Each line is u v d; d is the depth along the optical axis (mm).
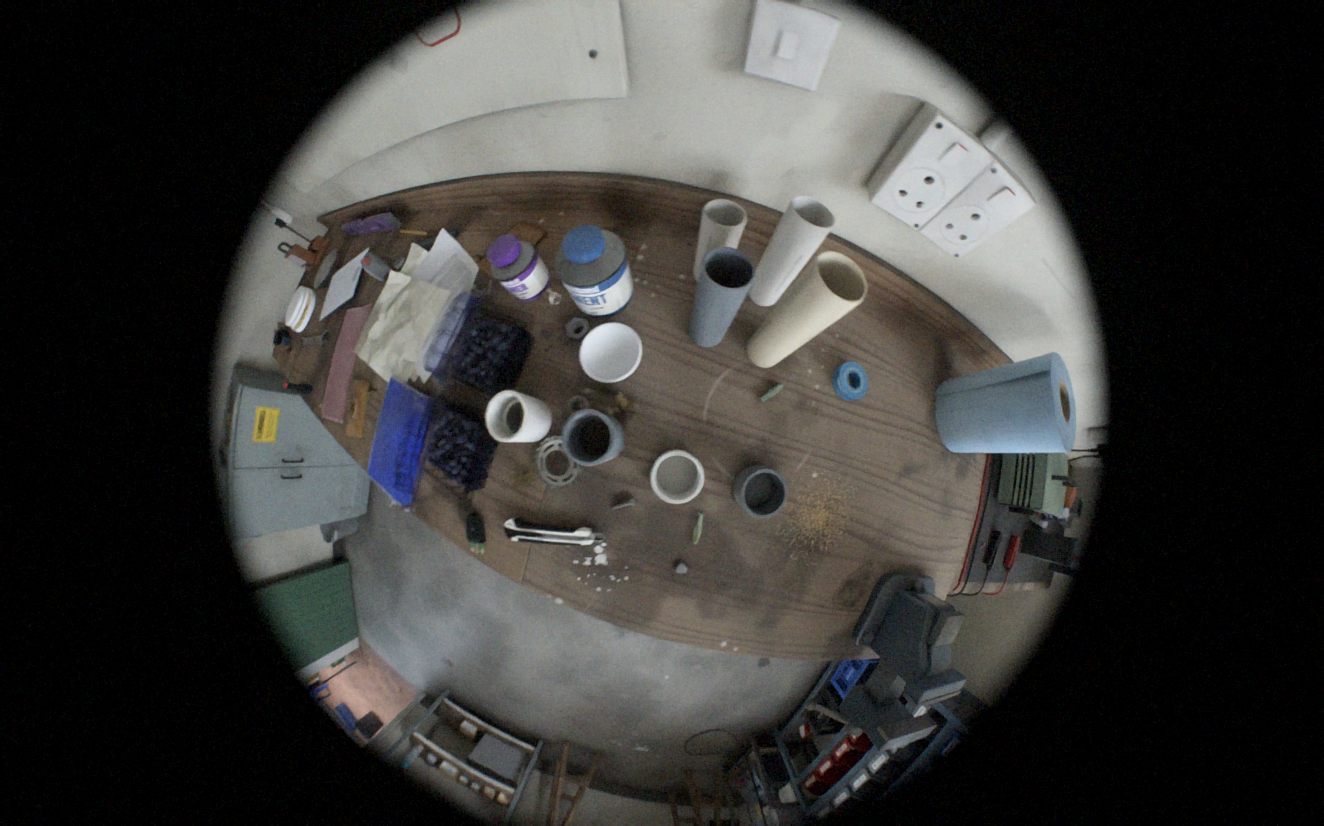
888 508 294
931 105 69
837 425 313
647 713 990
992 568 283
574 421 268
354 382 340
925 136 89
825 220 193
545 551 303
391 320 360
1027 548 259
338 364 357
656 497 309
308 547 840
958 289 229
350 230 400
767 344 266
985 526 303
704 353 331
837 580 283
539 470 310
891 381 318
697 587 292
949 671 135
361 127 139
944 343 321
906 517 289
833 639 268
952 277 221
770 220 291
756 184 259
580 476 309
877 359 323
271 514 478
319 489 806
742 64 119
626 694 1017
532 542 291
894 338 327
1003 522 298
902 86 74
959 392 263
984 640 382
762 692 988
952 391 276
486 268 353
